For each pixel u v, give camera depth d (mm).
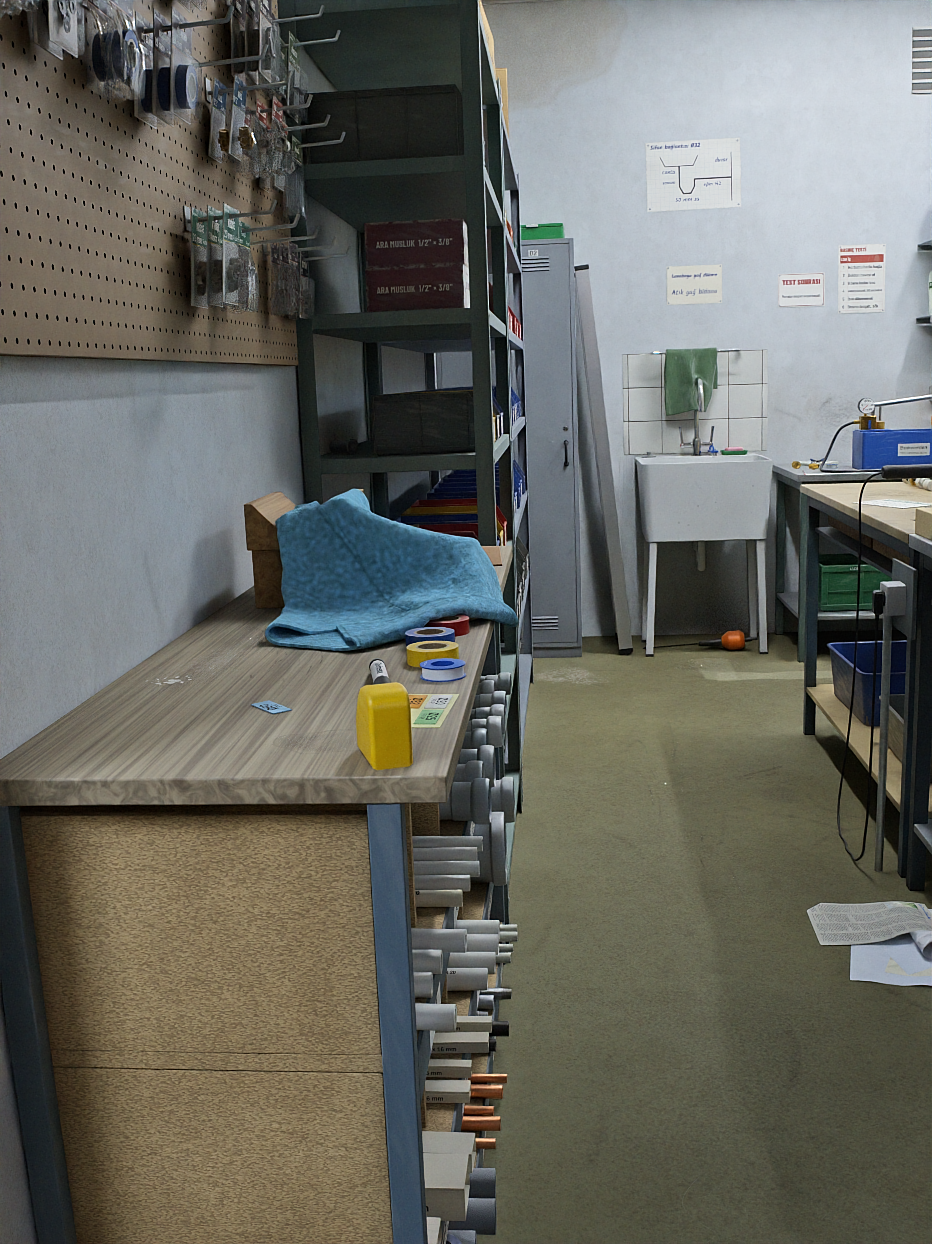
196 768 1082
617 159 5427
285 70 2234
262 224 2112
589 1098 2108
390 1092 1105
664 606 5824
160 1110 1155
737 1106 2064
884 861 3069
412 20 2394
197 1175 1167
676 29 5294
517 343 4146
